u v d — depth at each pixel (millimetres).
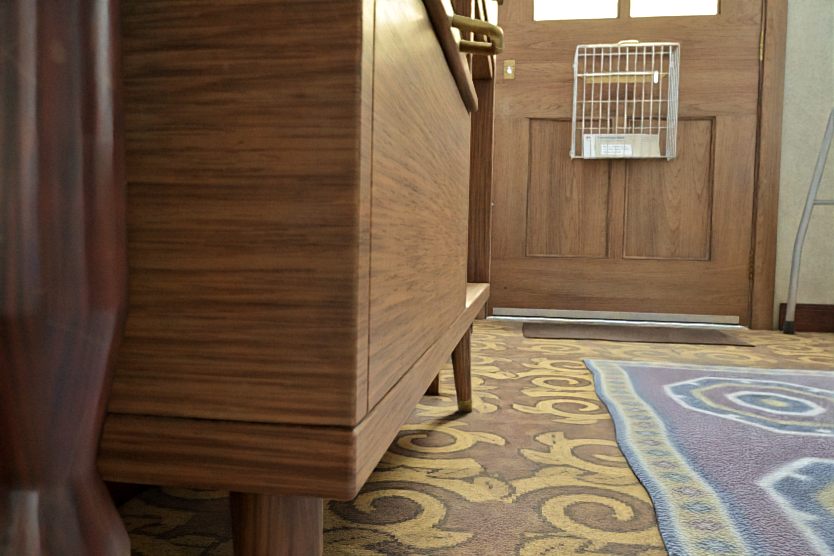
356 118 216
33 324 142
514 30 2486
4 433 146
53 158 143
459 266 574
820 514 695
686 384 1358
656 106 2418
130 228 230
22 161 140
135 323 231
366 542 620
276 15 218
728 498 735
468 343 1093
